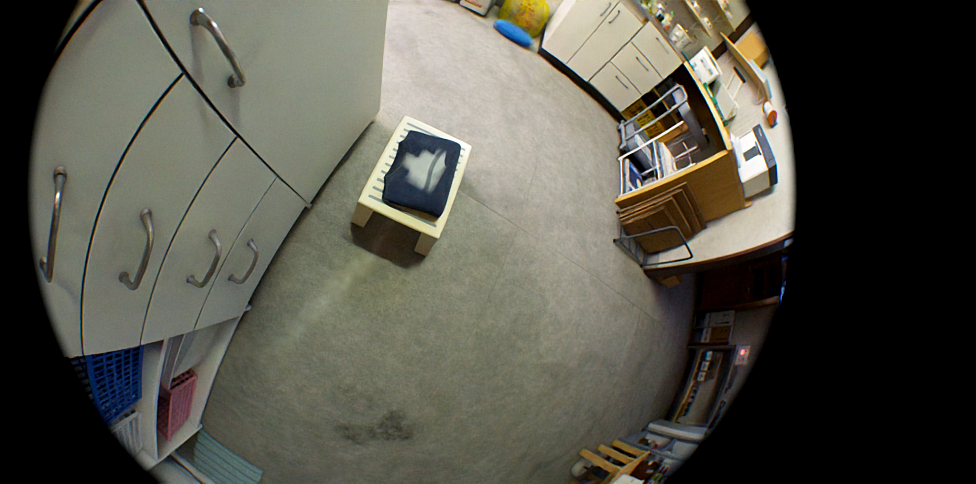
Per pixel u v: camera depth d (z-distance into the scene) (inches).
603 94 47.74
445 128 38.10
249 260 18.95
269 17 8.04
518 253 33.33
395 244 30.89
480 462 19.95
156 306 7.33
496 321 29.48
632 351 30.03
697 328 32.13
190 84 6.23
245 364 21.27
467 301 29.89
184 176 8.22
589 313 31.85
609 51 36.66
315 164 23.73
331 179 32.19
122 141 3.76
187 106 6.67
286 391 21.29
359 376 24.25
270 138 14.35
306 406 21.02
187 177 8.47
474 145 38.02
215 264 11.54
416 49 43.81
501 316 29.82
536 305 31.08
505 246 33.34
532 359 28.02
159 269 7.71
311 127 18.93
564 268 33.84
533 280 32.32
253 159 13.69
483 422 23.45
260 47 8.90
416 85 40.23
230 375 19.83
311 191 26.39
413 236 31.63
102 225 3.26
